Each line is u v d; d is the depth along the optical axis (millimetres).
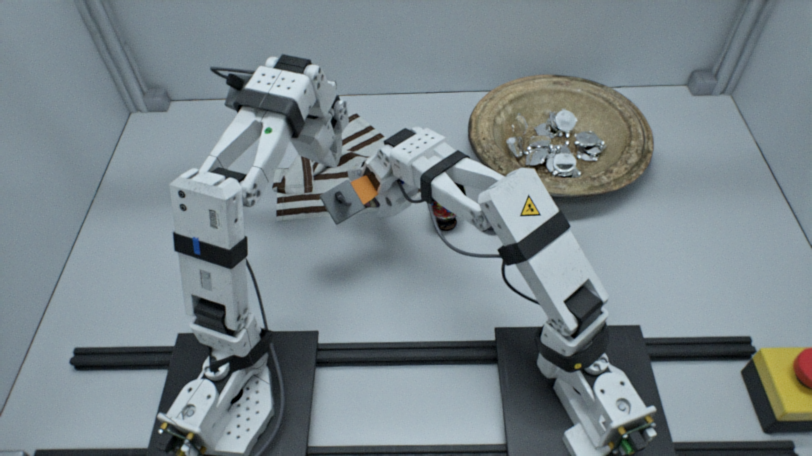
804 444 602
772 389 591
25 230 704
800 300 704
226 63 926
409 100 958
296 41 896
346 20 869
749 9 824
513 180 513
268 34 887
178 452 552
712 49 905
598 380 546
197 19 868
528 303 716
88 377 679
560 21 869
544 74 940
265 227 806
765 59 841
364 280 746
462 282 738
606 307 708
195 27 878
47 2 756
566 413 604
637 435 514
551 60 920
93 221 825
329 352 667
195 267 513
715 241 762
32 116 721
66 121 791
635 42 896
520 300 719
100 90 877
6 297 669
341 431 628
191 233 496
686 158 854
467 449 592
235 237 493
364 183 653
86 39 843
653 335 683
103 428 641
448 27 877
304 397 626
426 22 871
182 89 965
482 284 735
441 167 576
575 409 584
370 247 778
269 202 834
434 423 630
